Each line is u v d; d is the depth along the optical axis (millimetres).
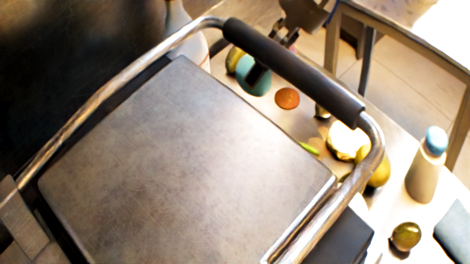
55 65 594
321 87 446
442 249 574
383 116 693
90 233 432
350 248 418
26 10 502
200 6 732
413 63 1963
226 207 419
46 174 477
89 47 620
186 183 438
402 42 846
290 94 737
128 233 424
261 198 417
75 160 478
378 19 855
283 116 722
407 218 605
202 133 463
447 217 568
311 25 550
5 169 631
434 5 843
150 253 411
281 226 401
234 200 421
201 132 464
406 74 1933
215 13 769
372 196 630
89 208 445
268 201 414
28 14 508
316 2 521
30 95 591
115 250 418
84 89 663
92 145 483
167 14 606
